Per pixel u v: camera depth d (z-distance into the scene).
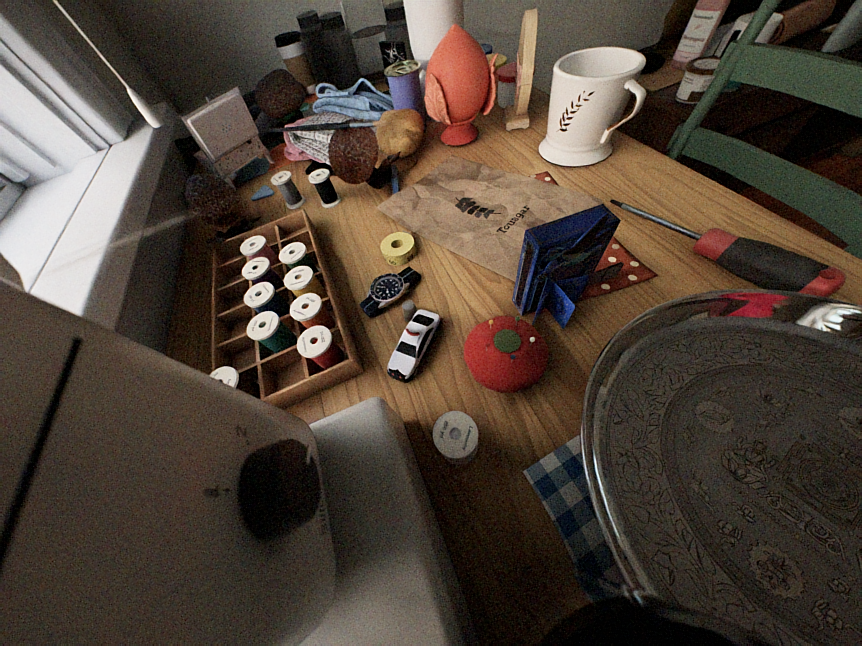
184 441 0.079
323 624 0.130
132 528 0.059
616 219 0.209
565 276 0.244
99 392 0.064
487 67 0.394
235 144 0.468
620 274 0.291
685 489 0.193
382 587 0.134
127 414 0.068
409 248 0.339
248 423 0.109
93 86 0.417
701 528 0.181
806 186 0.453
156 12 0.579
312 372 0.269
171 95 0.676
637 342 0.246
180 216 0.496
